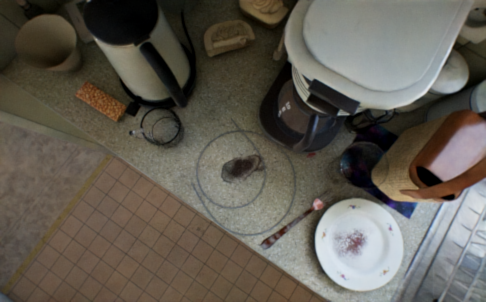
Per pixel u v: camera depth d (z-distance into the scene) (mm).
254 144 580
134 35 379
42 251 1371
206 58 612
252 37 593
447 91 480
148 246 1389
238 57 615
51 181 1432
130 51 398
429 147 441
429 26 283
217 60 612
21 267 1353
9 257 1362
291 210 558
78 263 1366
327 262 526
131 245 1388
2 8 522
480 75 546
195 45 617
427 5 287
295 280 1380
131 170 1455
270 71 611
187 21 627
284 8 604
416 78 272
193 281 1366
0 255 1362
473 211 571
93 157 1462
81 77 596
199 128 583
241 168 570
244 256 1393
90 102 572
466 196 577
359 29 280
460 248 558
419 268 542
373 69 273
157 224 1410
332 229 545
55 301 1332
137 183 1444
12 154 1453
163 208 1425
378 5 286
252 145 580
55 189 1427
